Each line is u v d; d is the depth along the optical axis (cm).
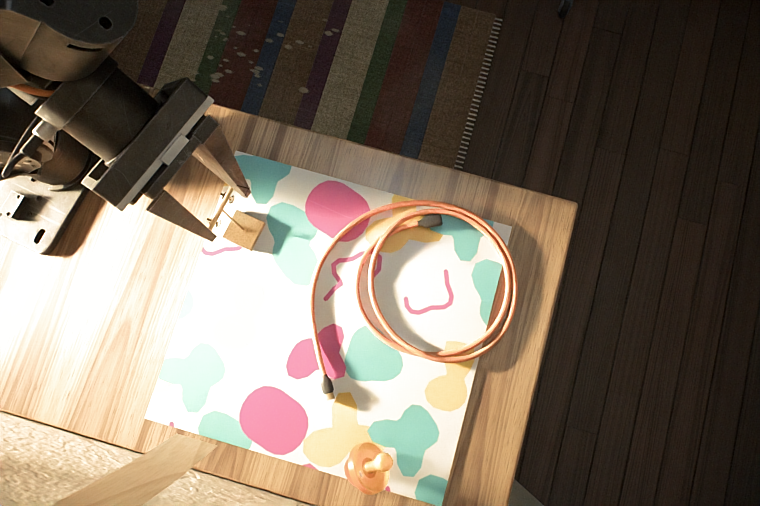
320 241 57.4
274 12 161.7
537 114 157.4
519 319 56.4
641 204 153.3
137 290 56.8
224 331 55.9
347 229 57.1
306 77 158.4
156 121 38.9
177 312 56.5
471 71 158.8
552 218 58.1
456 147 155.2
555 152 155.6
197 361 55.4
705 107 157.9
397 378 55.2
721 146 156.0
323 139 59.5
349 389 55.0
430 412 54.7
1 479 39.4
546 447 142.9
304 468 54.1
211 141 41.4
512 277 56.6
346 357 55.5
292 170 58.6
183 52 159.6
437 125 156.2
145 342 56.0
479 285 56.7
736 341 147.4
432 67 159.0
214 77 158.3
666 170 154.9
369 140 155.5
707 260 150.8
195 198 58.4
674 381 145.7
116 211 58.1
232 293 56.5
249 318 56.1
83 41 30.0
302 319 56.1
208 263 57.0
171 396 54.9
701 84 159.0
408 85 158.1
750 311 148.7
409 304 56.4
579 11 162.6
